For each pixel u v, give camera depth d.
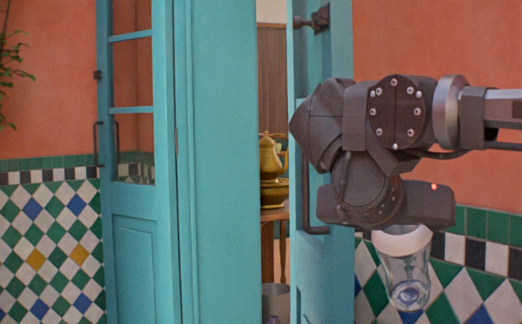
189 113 2.284
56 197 2.545
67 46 2.535
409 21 1.144
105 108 2.475
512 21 0.923
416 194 0.590
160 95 2.247
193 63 2.292
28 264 2.501
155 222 2.335
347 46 1.028
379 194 0.519
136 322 2.453
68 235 2.580
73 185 2.579
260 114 7.937
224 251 2.403
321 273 1.155
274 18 7.953
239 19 2.375
